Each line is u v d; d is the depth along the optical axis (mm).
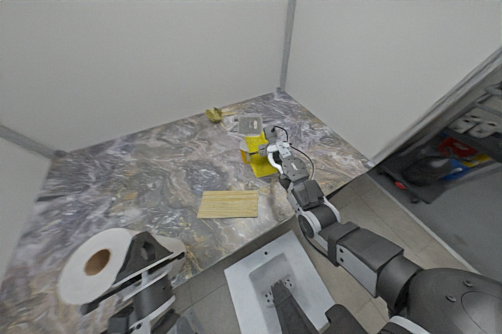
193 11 576
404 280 163
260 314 622
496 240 1200
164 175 641
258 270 705
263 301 639
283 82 1021
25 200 547
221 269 1092
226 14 630
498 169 1012
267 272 700
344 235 244
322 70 719
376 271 179
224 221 523
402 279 164
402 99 490
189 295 1006
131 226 515
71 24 468
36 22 438
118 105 683
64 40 484
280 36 805
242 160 689
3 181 515
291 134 795
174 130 819
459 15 338
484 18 313
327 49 653
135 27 536
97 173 649
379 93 543
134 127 788
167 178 632
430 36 386
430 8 369
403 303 178
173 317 249
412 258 1128
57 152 689
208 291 1018
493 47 317
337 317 174
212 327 916
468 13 327
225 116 894
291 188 356
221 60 752
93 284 245
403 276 165
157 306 233
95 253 273
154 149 733
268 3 672
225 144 752
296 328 256
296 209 336
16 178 550
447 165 1112
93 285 244
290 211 544
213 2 585
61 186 611
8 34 430
